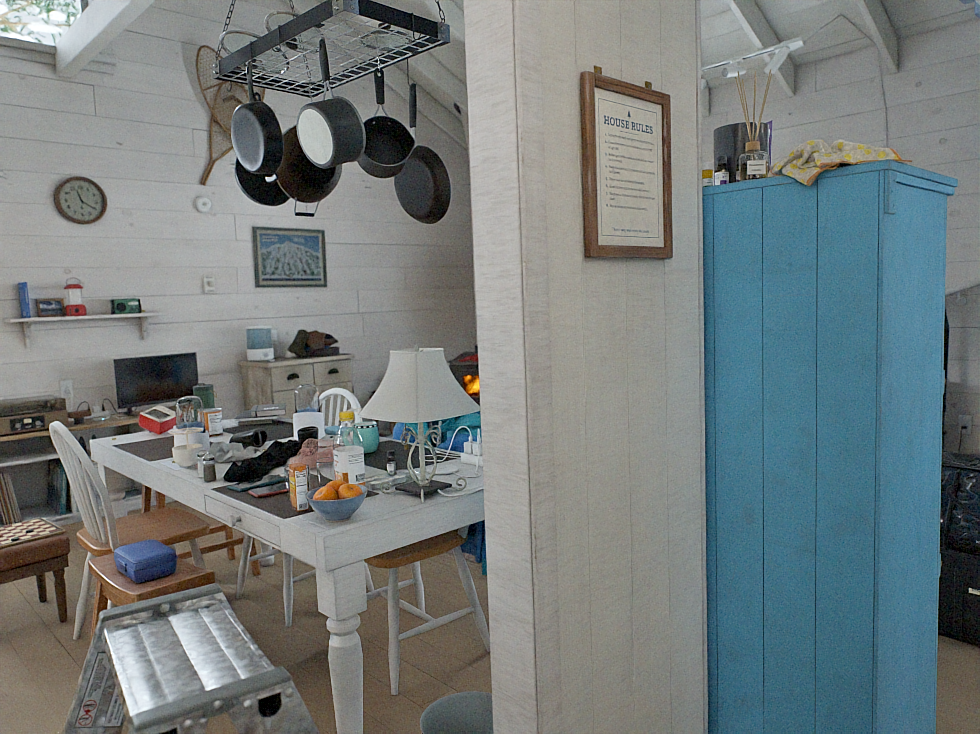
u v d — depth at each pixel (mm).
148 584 2233
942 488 2538
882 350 1455
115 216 4868
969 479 2483
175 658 1113
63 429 2540
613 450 1488
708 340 1730
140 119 4950
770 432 1639
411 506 1896
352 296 6177
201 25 5205
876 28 4222
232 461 2533
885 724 1567
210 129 5262
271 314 5674
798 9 4483
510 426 1331
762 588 1690
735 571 1736
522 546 1338
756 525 1686
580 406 1408
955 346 4402
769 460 1647
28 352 4556
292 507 1904
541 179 1286
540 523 1324
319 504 1743
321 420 2860
